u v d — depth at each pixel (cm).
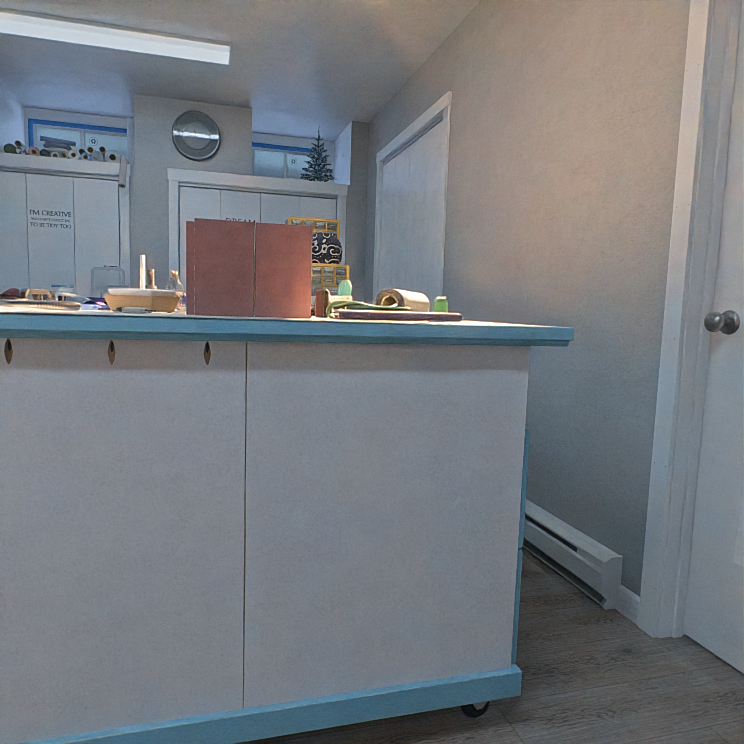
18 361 95.9
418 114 359.1
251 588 110.8
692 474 164.7
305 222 312.9
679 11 162.1
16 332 93.2
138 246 429.9
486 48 272.8
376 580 117.7
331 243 302.9
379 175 434.9
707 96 153.4
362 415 113.0
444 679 124.1
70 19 309.2
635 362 178.5
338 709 116.8
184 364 103.0
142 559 104.7
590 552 189.6
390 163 416.7
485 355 118.7
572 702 140.0
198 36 325.4
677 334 160.8
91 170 414.4
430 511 119.2
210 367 104.3
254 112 449.8
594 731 130.4
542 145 227.6
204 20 306.9
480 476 121.5
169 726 107.9
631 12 180.3
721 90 154.4
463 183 296.8
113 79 392.2
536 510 225.1
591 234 198.8
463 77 297.0
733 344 154.4
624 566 183.0
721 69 153.6
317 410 110.5
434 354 115.7
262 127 486.8
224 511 107.8
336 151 514.3
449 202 313.7
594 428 197.2
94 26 312.7
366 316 115.8
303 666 115.4
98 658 104.6
